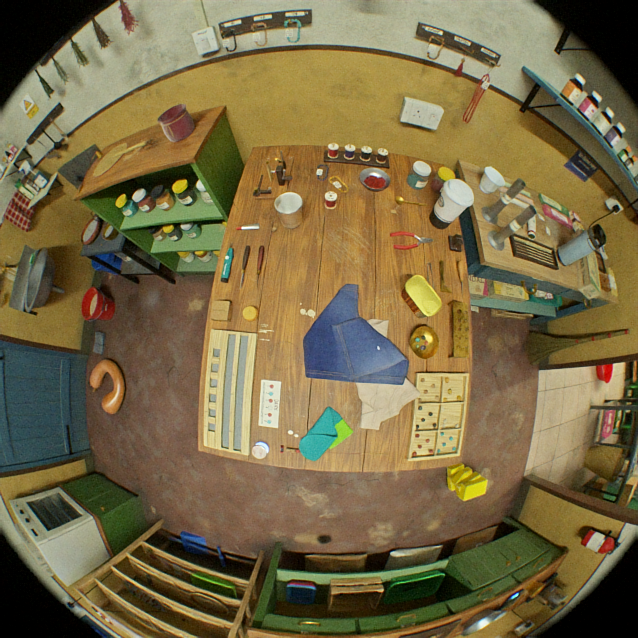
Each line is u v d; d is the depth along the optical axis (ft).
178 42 0.776
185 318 4.746
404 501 3.987
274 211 2.256
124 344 4.638
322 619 1.531
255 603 2.320
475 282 3.543
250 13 0.665
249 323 2.049
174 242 3.587
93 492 2.863
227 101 1.719
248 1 0.515
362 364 1.924
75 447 3.455
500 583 1.376
